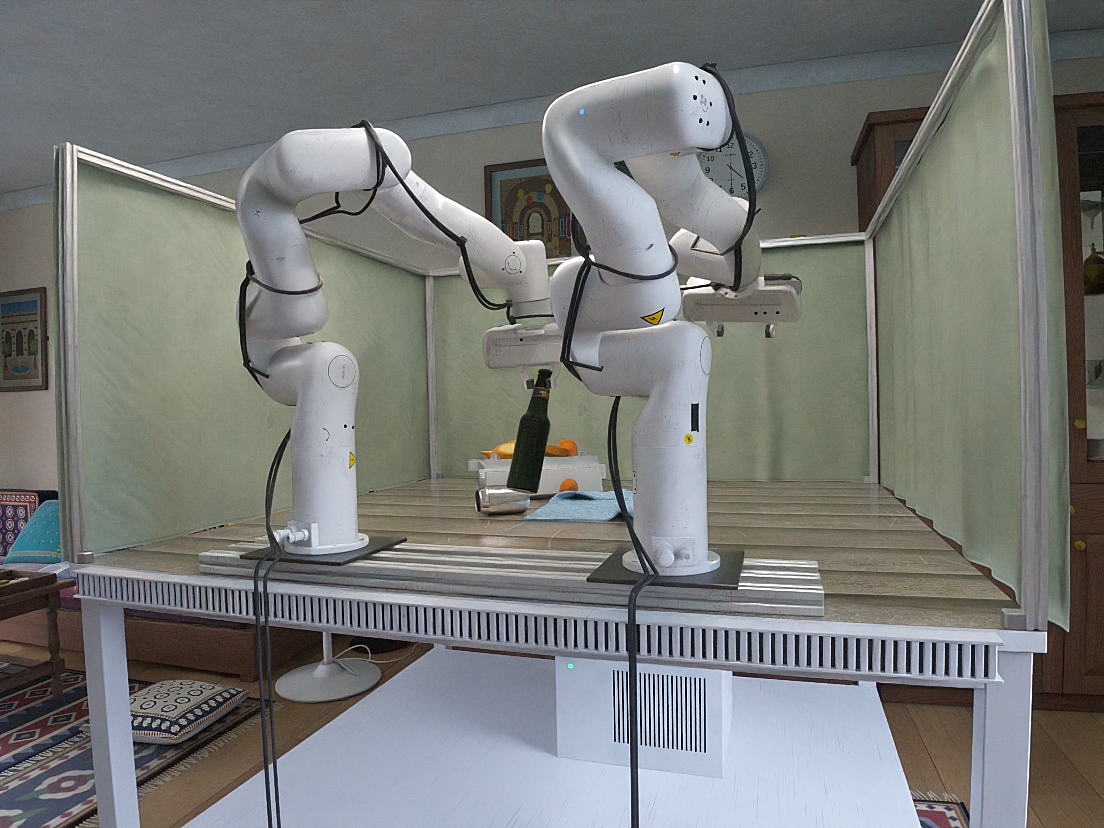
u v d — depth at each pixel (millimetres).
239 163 3415
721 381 2052
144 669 2715
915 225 1364
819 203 2672
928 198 1230
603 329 834
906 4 2209
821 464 1975
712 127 723
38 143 3136
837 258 1951
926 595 827
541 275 1206
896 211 1584
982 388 952
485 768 1515
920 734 2047
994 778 705
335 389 1006
